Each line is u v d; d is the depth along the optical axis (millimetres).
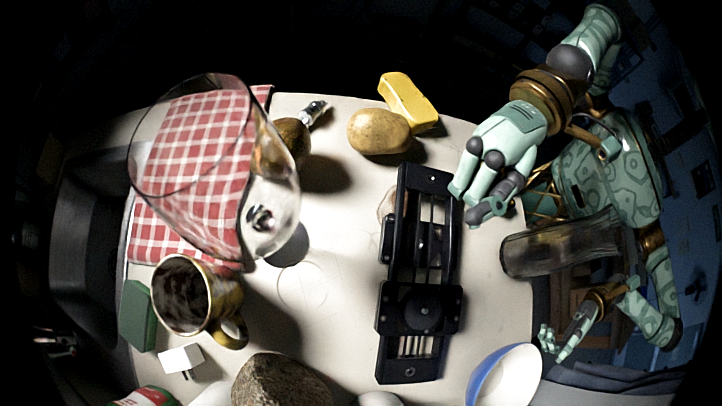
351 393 225
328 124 329
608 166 240
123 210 341
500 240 335
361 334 253
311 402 156
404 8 1222
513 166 132
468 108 1772
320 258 270
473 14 1160
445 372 255
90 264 257
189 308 185
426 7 1187
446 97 1746
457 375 256
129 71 720
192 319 173
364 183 312
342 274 270
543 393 267
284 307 244
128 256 191
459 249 313
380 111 279
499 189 132
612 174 233
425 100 343
